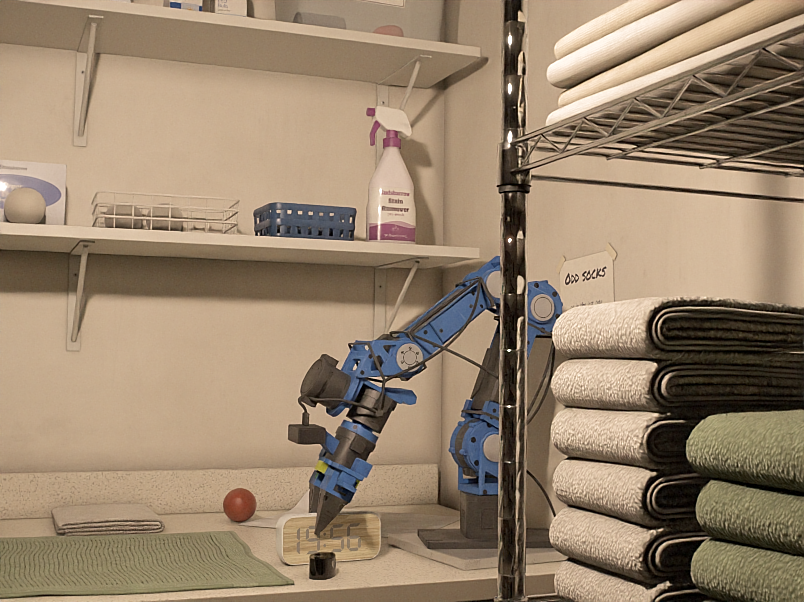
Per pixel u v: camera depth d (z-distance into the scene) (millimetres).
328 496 1476
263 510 2032
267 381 2081
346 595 1351
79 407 1949
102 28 1843
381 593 1368
